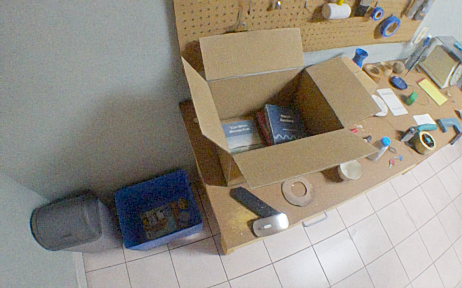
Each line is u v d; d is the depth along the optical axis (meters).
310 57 0.983
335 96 0.683
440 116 0.986
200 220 1.376
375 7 0.778
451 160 1.844
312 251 1.448
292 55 0.741
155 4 0.575
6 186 0.869
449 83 1.059
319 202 0.747
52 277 0.985
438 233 1.475
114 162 1.151
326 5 0.701
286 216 0.693
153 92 0.857
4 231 0.767
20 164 0.876
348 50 1.018
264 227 0.676
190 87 0.536
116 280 1.313
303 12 0.734
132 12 0.569
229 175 0.682
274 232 0.670
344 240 1.482
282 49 0.729
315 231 1.518
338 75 0.710
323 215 1.577
